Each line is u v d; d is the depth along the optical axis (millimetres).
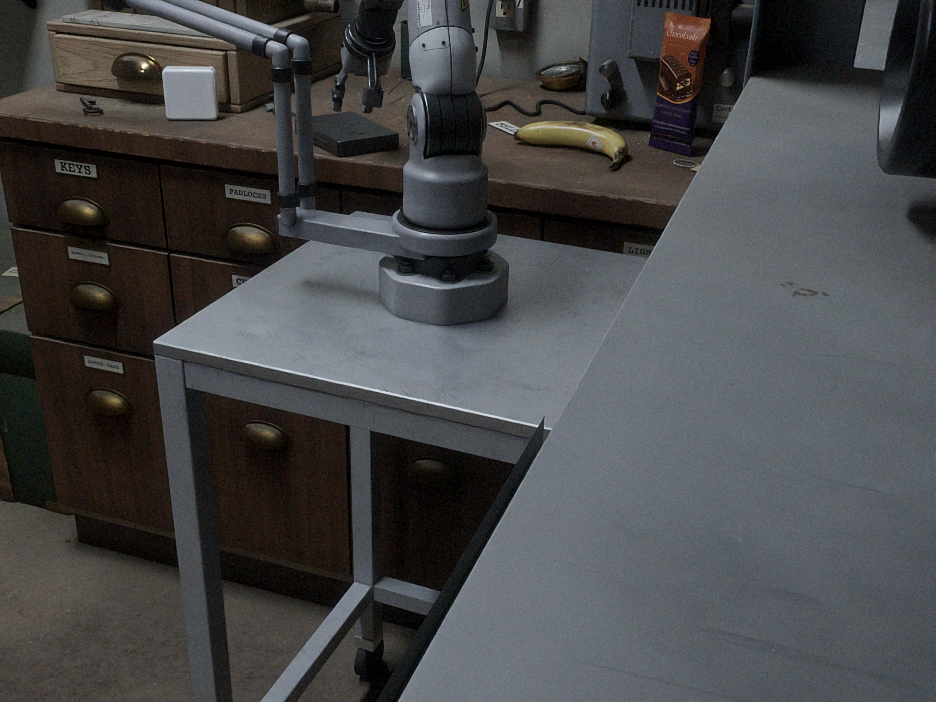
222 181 1663
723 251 222
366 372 1092
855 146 297
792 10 393
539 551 129
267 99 1838
